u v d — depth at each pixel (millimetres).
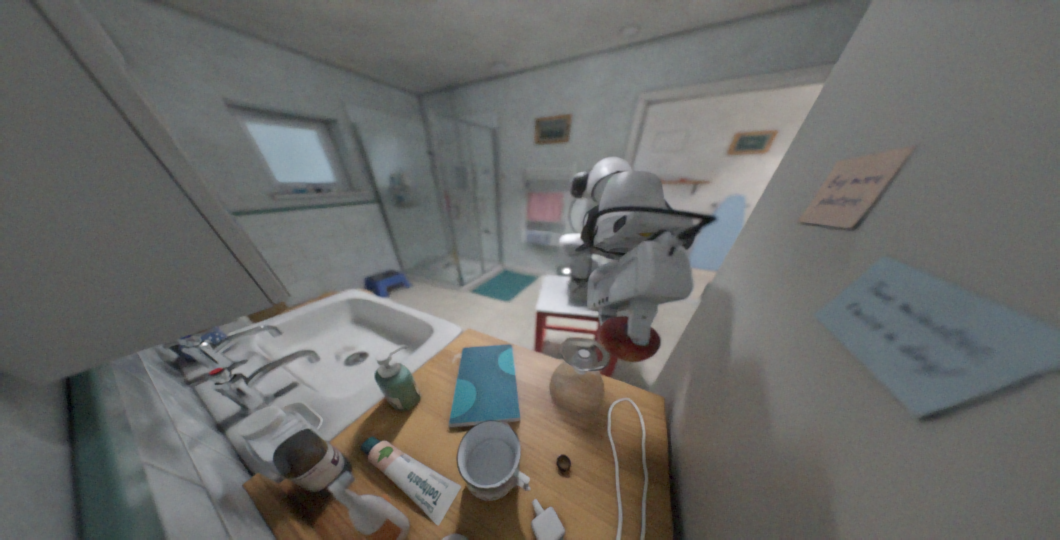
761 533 183
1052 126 102
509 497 316
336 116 1760
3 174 145
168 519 163
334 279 2036
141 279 196
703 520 256
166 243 202
